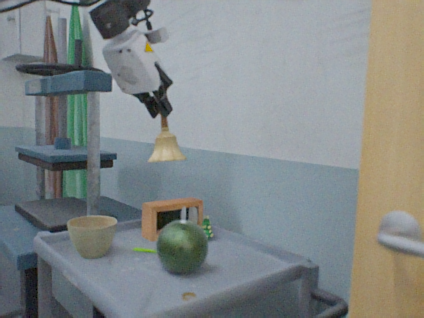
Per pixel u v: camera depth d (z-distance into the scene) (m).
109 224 0.847
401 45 0.504
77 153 1.062
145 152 1.392
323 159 0.834
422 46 0.484
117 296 0.631
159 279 0.702
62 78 1.057
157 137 0.805
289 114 0.898
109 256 0.809
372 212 0.544
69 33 1.719
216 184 1.104
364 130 0.548
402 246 0.450
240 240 0.908
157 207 0.910
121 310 0.546
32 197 2.465
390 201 0.523
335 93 0.806
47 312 0.895
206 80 1.118
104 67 1.612
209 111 1.114
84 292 0.642
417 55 0.489
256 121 0.977
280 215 0.931
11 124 2.510
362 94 0.761
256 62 0.969
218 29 1.070
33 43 2.099
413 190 0.500
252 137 0.990
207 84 1.116
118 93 1.529
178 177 1.244
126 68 0.732
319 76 0.833
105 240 0.784
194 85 1.161
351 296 0.574
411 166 0.500
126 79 0.755
